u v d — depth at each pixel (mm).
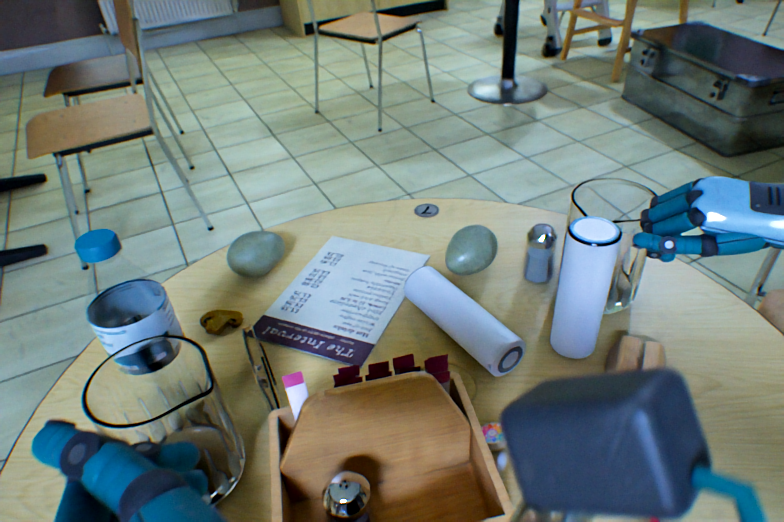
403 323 642
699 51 2489
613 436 76
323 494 399
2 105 3401
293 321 650
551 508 84
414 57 3723
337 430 417
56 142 1816
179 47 4217
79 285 1917
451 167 2458
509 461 494
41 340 1706
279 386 576
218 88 3440
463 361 591
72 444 166
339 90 3300
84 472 160
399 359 444
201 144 2792
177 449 205
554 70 3379
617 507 77
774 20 3962
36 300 1864
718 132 2400
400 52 3827
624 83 2939
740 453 488
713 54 2447
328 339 623
